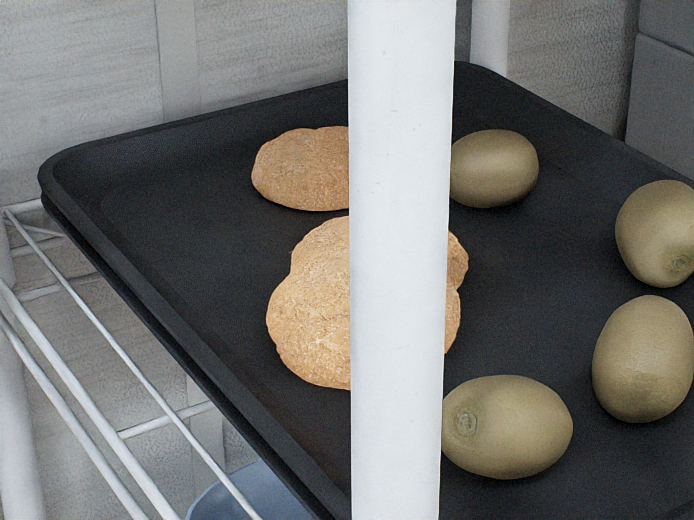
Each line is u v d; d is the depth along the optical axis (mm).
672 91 937
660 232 623
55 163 729
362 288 332
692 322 622
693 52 910
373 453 354
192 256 678
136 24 770
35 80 753
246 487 897
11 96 750
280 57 830
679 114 937
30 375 836
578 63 963
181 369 896
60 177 725
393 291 327
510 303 637
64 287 690
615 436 550
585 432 552
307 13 826
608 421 558
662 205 628
